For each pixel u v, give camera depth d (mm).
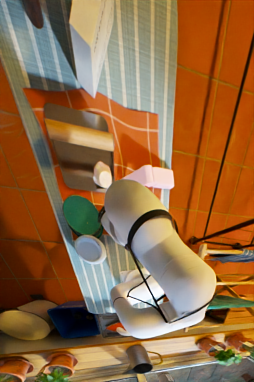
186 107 797
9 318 888
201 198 1075
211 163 966
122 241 307
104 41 272
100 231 456
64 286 1241
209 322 1609
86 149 357
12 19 252
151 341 787
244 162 1002
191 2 625
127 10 269
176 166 935
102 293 606
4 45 264
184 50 690
